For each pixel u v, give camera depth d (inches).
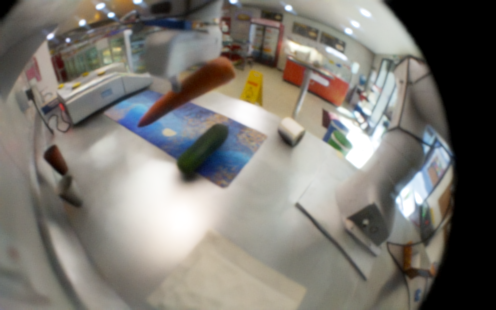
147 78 23.10
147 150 14.21
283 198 11.25
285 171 12.94
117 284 7.32
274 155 14.14
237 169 12.80
